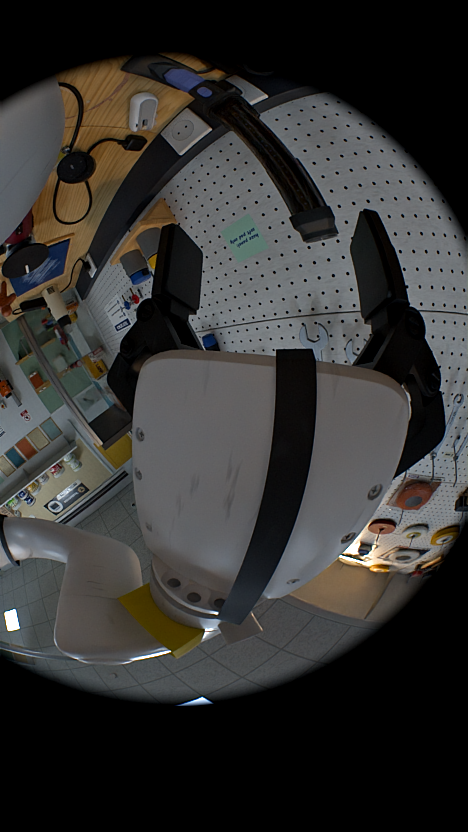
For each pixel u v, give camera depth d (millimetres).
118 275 603
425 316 81
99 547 115
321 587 393
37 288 629
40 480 2593
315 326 257
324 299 219
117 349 1040
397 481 182
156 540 64
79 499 3243
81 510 3248
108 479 3627
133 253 384
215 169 186
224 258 310
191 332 90
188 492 54
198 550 50
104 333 1058
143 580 1744
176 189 260
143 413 68
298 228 98
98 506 3490
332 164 65
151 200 311
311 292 231
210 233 292
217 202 236
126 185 287
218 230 277
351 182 67
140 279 411
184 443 56
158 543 63
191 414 56
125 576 94
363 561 303
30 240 257
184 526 54
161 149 177
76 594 61
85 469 3352
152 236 305
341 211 113
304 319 267
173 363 62
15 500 2257
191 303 87
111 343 1061
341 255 157
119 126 103
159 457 62
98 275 700
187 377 58
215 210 251
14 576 1610
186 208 283
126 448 3882
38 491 2527
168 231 68
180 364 60
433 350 82
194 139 131
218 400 52
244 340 397
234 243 275
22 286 497
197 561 50
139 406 70
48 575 1842
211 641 590
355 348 213
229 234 269
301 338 257
